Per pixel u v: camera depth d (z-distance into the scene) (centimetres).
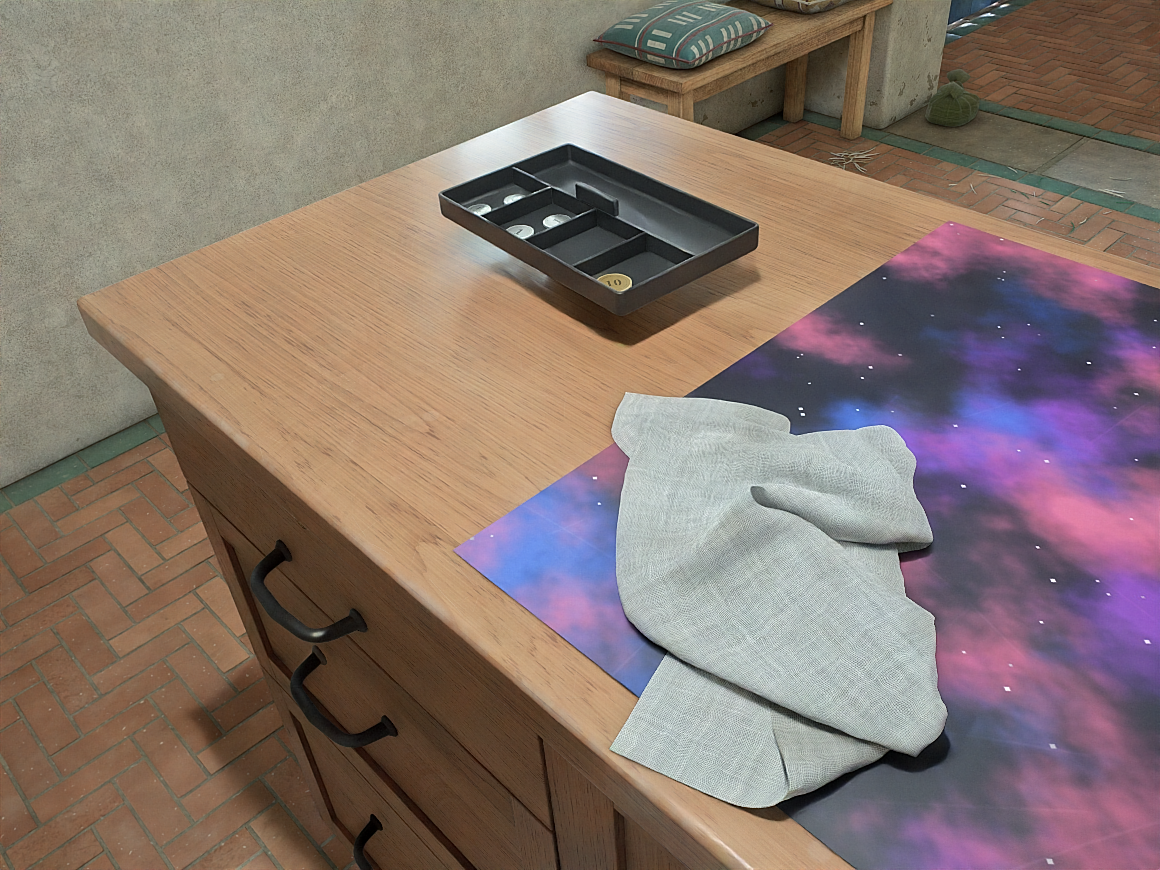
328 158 234.4
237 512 90.3
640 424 65.9
